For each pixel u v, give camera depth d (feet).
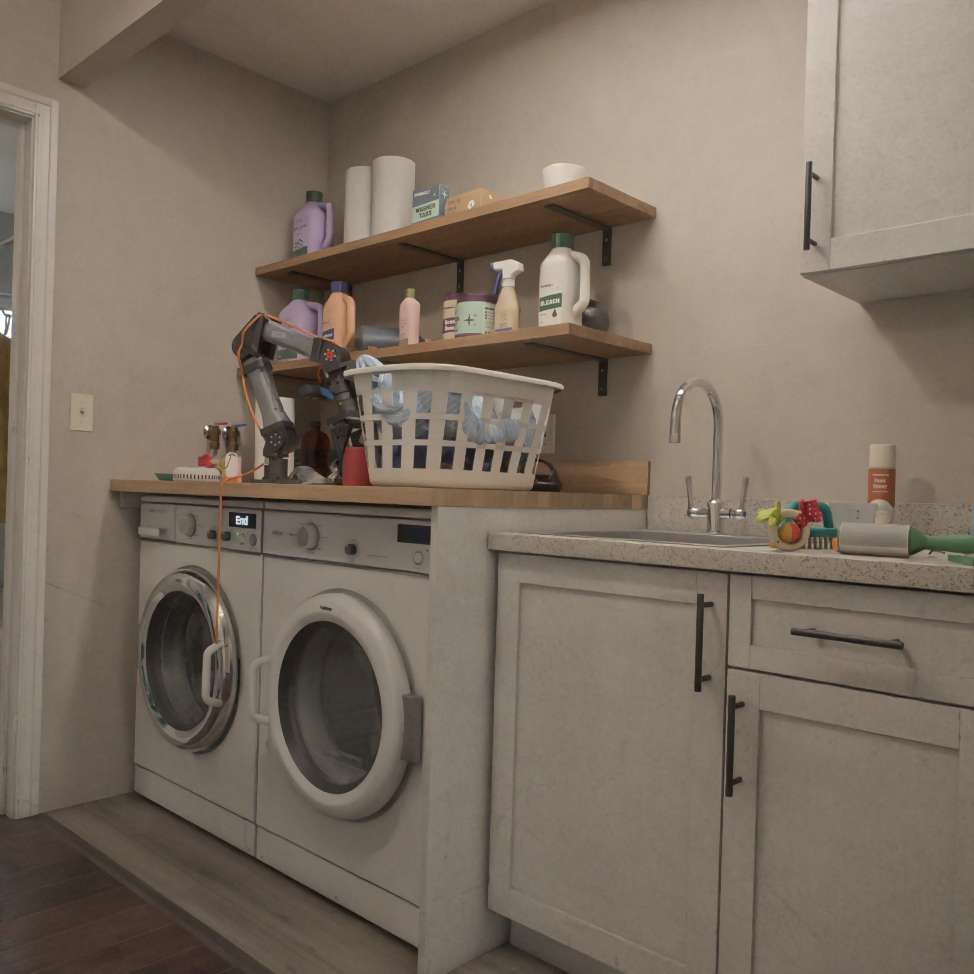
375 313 10.268
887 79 5.383
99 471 8.997
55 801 8.761
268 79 10.313
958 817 4.180
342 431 7.263
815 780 4.676
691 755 5.153
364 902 6.590
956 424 6.018
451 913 6.023
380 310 10.208
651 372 7.688
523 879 6.042
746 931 4.898
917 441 6.187
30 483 8.477
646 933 5.367
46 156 8.518
